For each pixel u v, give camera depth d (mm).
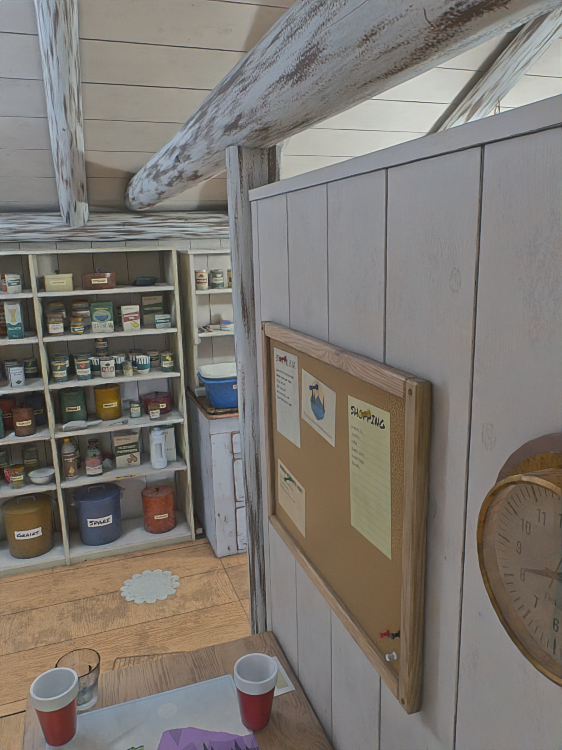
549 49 2735
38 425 3393
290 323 1078
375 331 770
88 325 3379
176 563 3393
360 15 630
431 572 699
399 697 763
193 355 3499
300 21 763
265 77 915
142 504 3637
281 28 840
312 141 3104
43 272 3364
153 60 2376
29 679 2515
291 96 875
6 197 3102
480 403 580
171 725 1138
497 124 511
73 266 3411
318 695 1143
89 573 3314
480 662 624
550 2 488
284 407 1118
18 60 2256
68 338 3151
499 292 538
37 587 3192
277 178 1256
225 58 2434
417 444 662
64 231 3237
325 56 736
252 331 1306
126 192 3132
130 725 1141
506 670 584
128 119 2686
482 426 581
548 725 535
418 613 715
